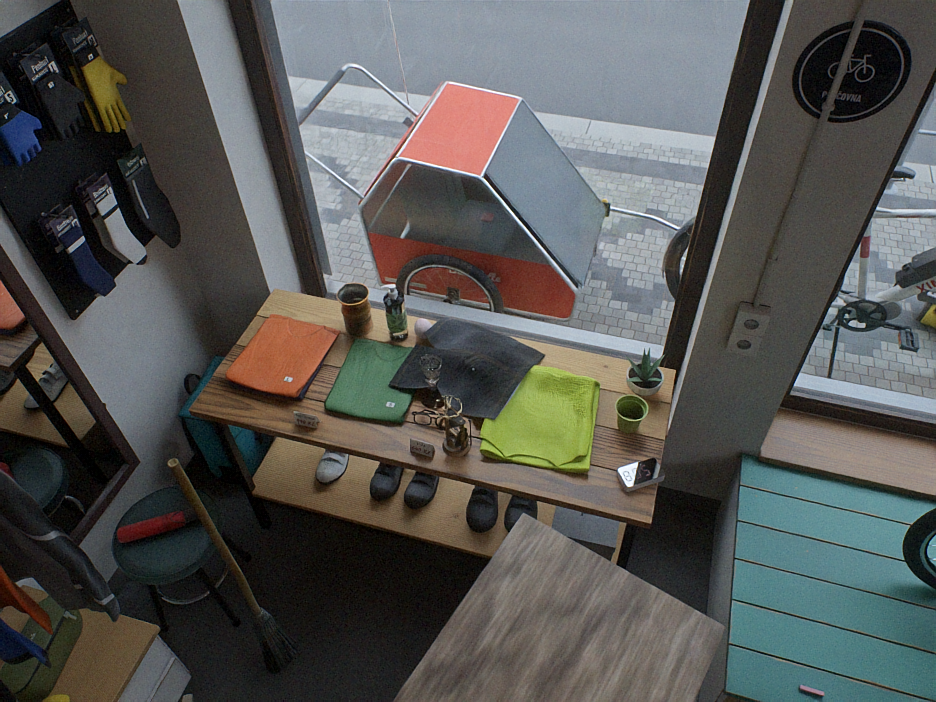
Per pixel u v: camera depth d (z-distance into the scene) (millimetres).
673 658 1679
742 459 2485
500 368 2233
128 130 2217
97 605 1719
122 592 2635
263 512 2718
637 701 1618
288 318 2439
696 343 2213
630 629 1724
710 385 2324
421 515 2531
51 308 2071
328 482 2588
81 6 1969
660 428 2157
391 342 2399
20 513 1408
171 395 2685
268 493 2597
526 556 1849
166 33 1958
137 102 2158
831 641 2077
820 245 1856
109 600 1700
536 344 2387
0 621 1515
